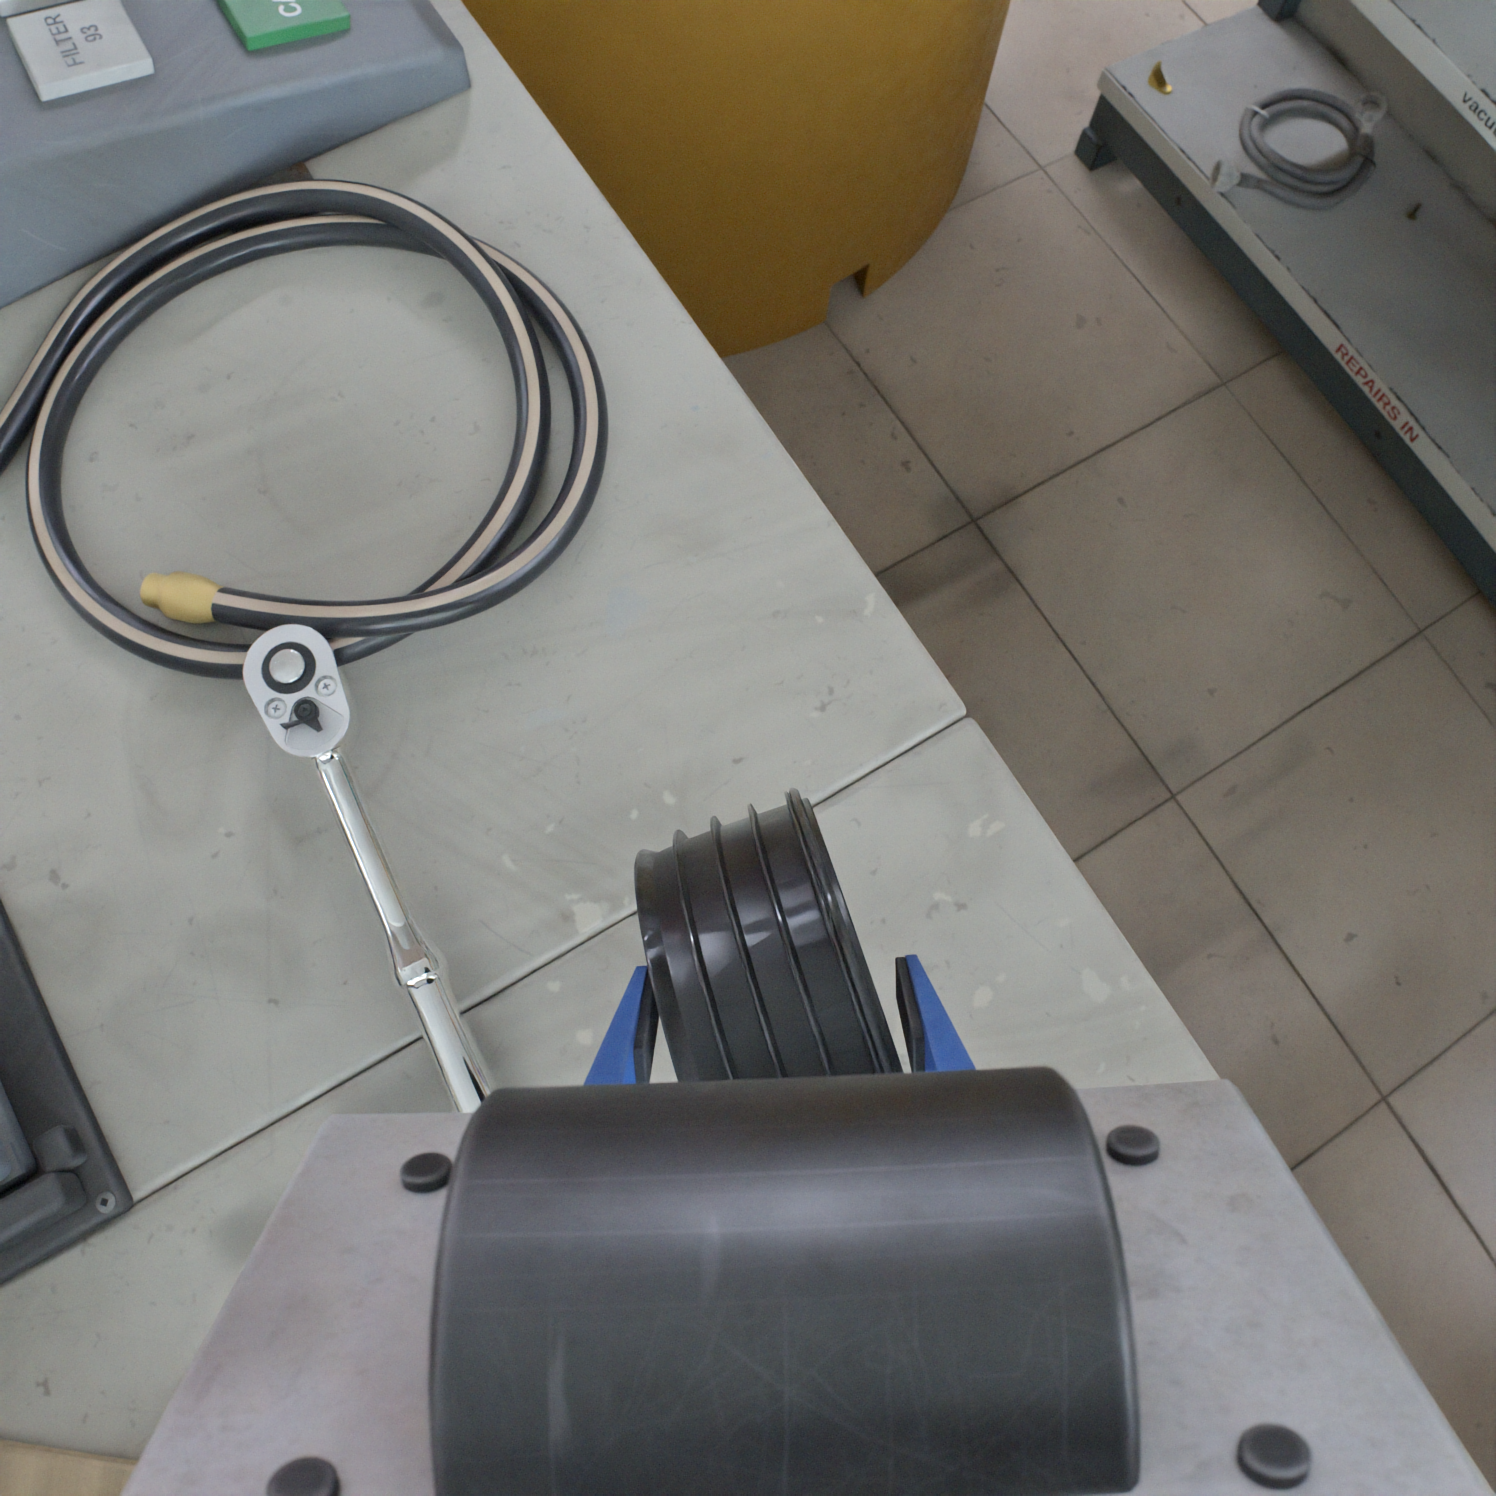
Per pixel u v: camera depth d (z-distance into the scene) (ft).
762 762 1.443
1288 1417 0.342
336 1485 0.330
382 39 1.622
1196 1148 0.468
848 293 5.357
